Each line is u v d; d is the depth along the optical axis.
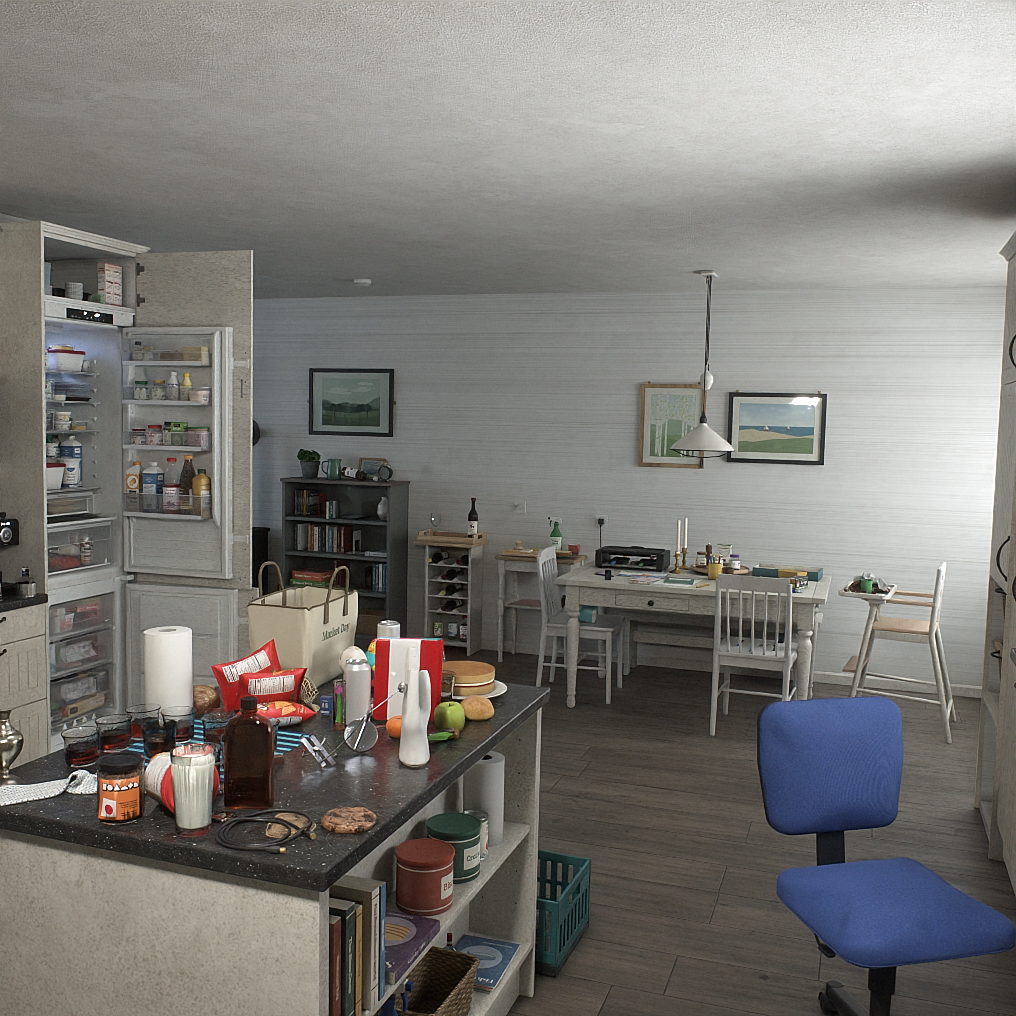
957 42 2.349
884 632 5.669
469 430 7.446
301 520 7.851
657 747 5.323
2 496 4.278
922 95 2.732
